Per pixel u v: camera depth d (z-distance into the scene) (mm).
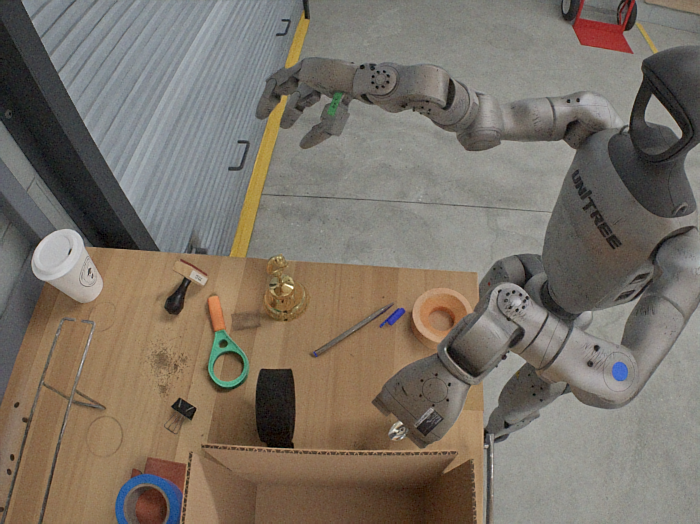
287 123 678
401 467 411
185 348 694
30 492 566
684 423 1414
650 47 2683
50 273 638
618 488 1321
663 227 524
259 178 2043
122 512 527
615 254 585
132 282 759
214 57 1423
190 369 675
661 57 427
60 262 641
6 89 624
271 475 477
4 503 553
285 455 377
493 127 622
